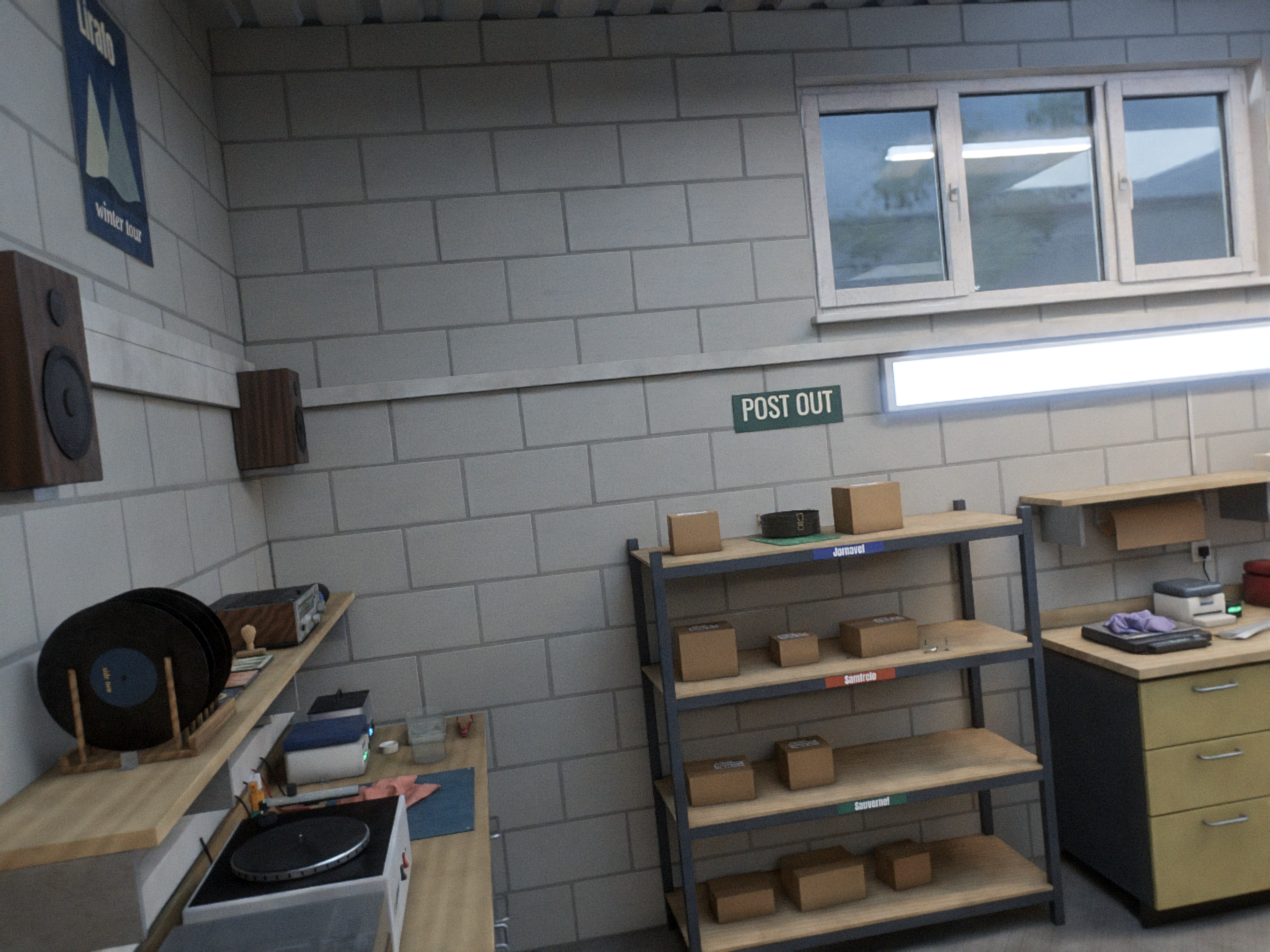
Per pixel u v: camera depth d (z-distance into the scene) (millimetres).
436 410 3448
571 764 3566
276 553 3375
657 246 3559
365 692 3296
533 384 3469
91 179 2044
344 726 2950
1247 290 3953
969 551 3751
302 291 3362
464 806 2557
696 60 3559
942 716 3795
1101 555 3884
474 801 2594
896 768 3451
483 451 3479
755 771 3564
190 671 1567
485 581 3496
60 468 1303
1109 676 3341
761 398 3634
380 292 3404
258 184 3329
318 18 3340
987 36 3737
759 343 3630
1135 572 3910
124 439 2085
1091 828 3542
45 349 1297
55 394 1307
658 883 3632
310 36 3341
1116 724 3331
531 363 3497
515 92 3458
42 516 1654
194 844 2082
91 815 1323
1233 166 4002
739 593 3647
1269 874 3289
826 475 3689
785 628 3680
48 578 1650
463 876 2145
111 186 2162
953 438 3766
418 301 3426
